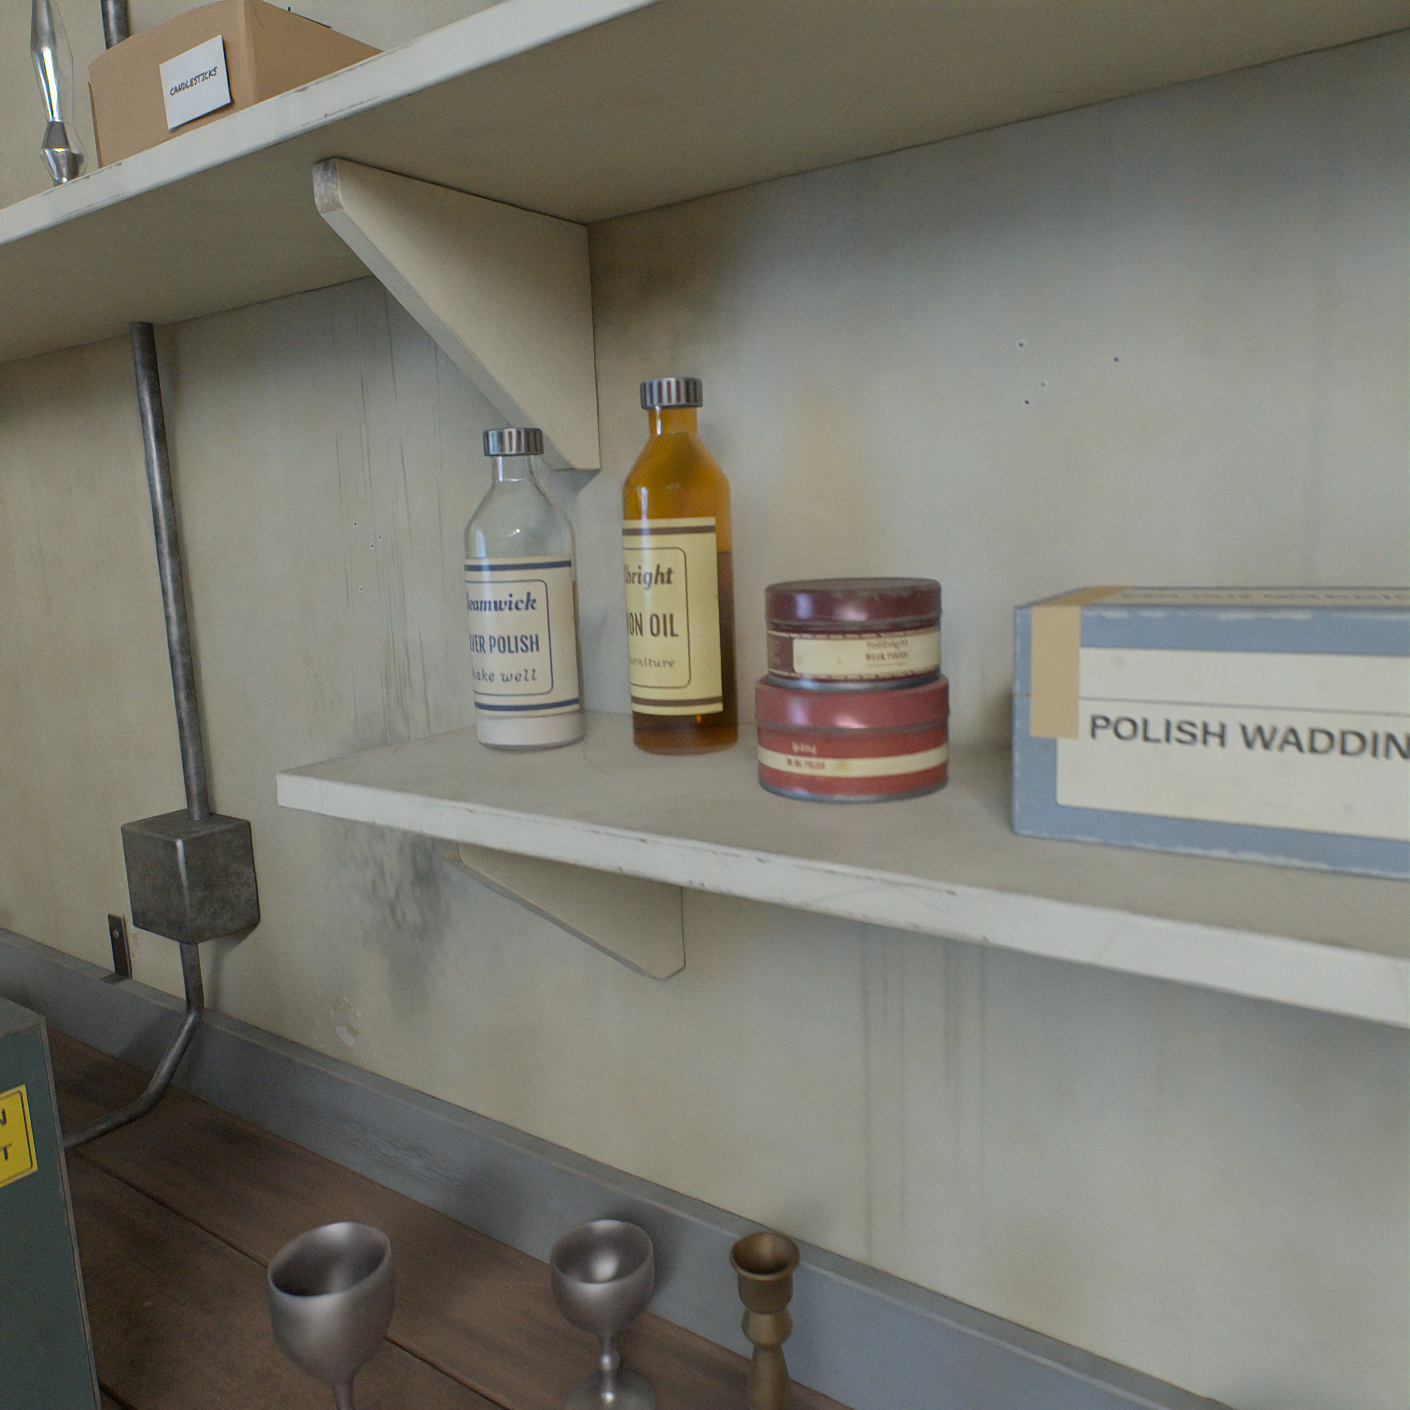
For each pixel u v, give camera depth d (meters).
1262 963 0.332
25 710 1.258
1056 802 0.428
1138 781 0.411
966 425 0.584
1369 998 0.317
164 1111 1.104
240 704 1.010
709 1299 0.761
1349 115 0.469
